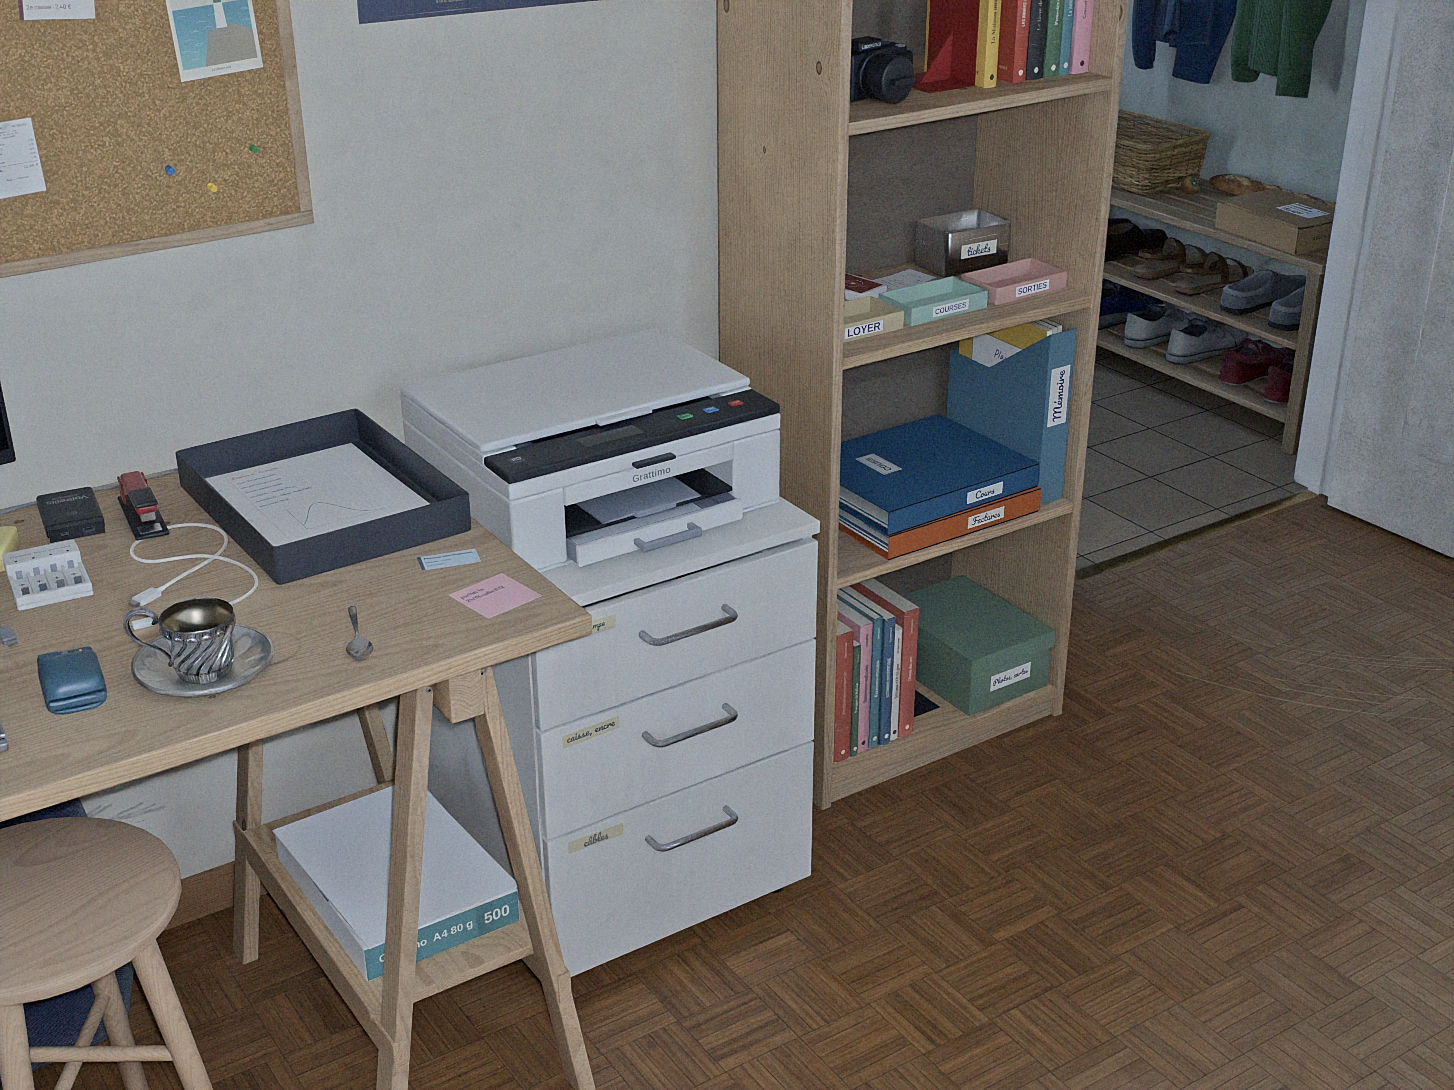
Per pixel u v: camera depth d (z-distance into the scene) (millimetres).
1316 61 4257
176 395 2375
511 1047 2446
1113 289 4760
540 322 2645
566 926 2461
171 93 2207
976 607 3183
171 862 2064
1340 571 3669
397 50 2364
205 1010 2514
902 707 2991
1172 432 4305
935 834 2874
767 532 2406
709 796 2520
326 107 2340
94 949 1926
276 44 2256
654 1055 2431
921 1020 2491
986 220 2984
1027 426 2949
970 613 3163
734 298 2759
